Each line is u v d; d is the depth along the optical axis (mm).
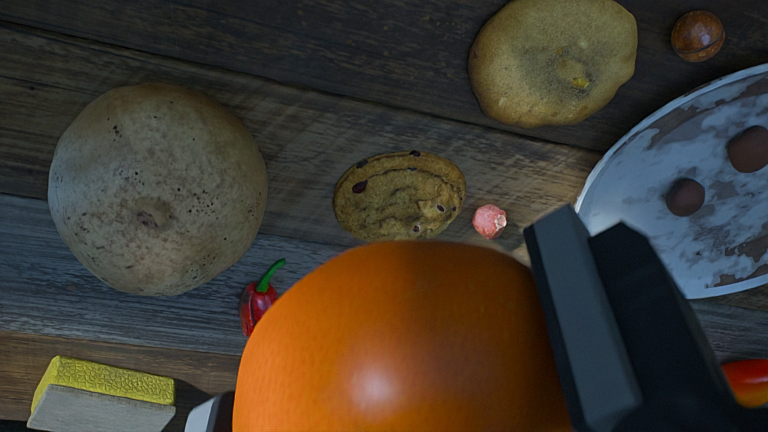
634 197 503
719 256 559
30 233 483
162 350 599
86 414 595
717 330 652
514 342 94
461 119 444
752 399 658
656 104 448
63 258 504
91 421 604
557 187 496
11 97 403
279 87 415
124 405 590
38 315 549
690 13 393
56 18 370
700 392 76
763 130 455
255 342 103
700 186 488
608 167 467
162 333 580
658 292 88
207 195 370
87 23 374
